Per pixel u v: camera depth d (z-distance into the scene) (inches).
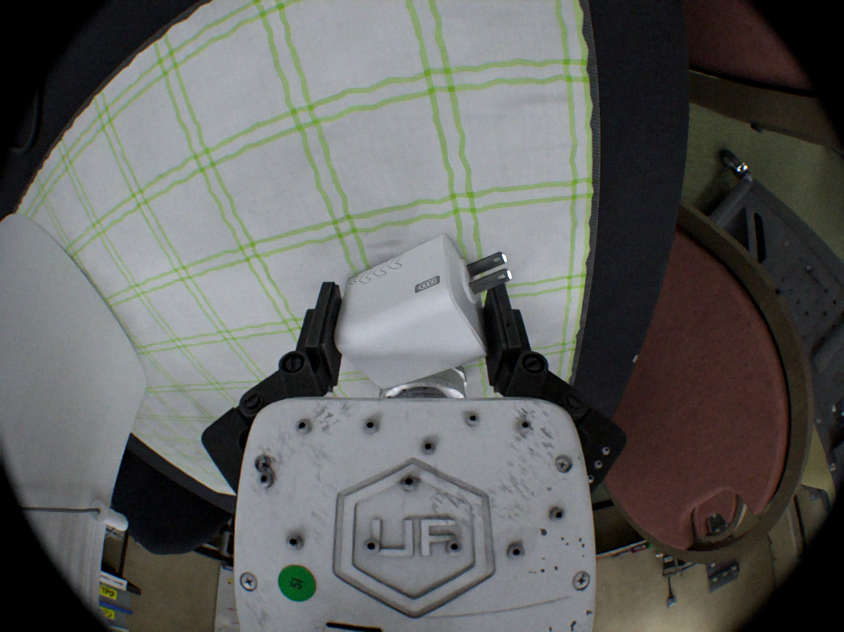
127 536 51.30
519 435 3.53
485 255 6.54
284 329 7.96
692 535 9.69
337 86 4.34
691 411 10.28
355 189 5.60
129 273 6.60
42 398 4.22
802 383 5.33
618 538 116.51
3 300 3.40
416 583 2.42
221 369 9.21
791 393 5.77
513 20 3.57
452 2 3.42
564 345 8.35
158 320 7.79
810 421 4.94
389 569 2.51
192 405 11.00
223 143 4.79
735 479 7.53
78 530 4.08
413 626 2.07
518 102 4.52
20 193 4.08
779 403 6.07
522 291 7.15
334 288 5.90
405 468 3.23
